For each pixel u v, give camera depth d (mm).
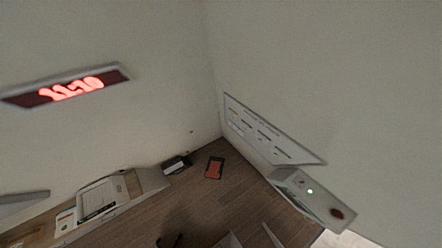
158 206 1855
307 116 478
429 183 315
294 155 743
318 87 371
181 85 814
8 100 418
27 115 509
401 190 384
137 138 1052
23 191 864
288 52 371
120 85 575
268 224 1673
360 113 330
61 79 446
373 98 289
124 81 568
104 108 663
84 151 852
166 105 899
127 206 1535
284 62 402
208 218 1740
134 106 756
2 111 459
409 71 224
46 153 707
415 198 367
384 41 224
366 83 281
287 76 428
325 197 709
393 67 235
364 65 264
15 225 1192
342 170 526
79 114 619
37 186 897
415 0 179
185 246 1568
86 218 1077
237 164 2219
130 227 1710
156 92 755
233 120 1231
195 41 619
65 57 428
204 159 2304
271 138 832
